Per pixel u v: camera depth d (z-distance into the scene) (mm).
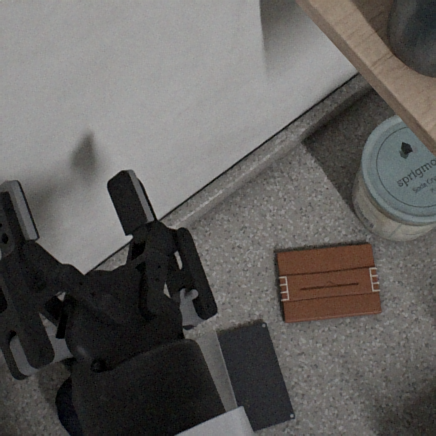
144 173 765
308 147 995
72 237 776
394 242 957
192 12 560
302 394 900
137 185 555
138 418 448
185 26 570
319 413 894
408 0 462
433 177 855
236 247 954
